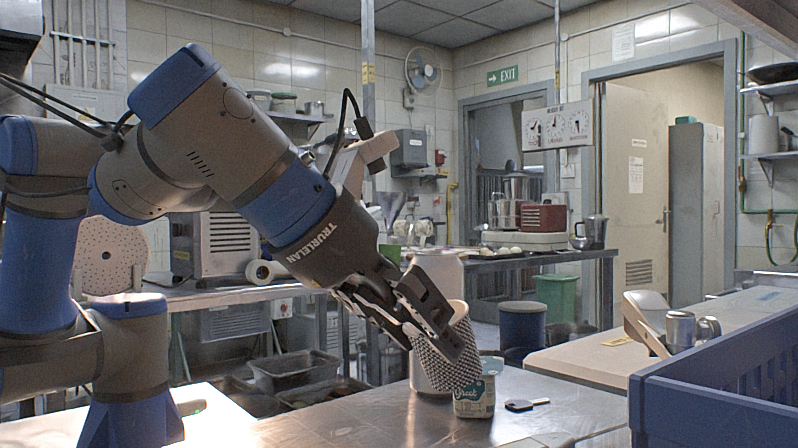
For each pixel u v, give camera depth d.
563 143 2.999
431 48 5.079
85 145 0.541
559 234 2.557
